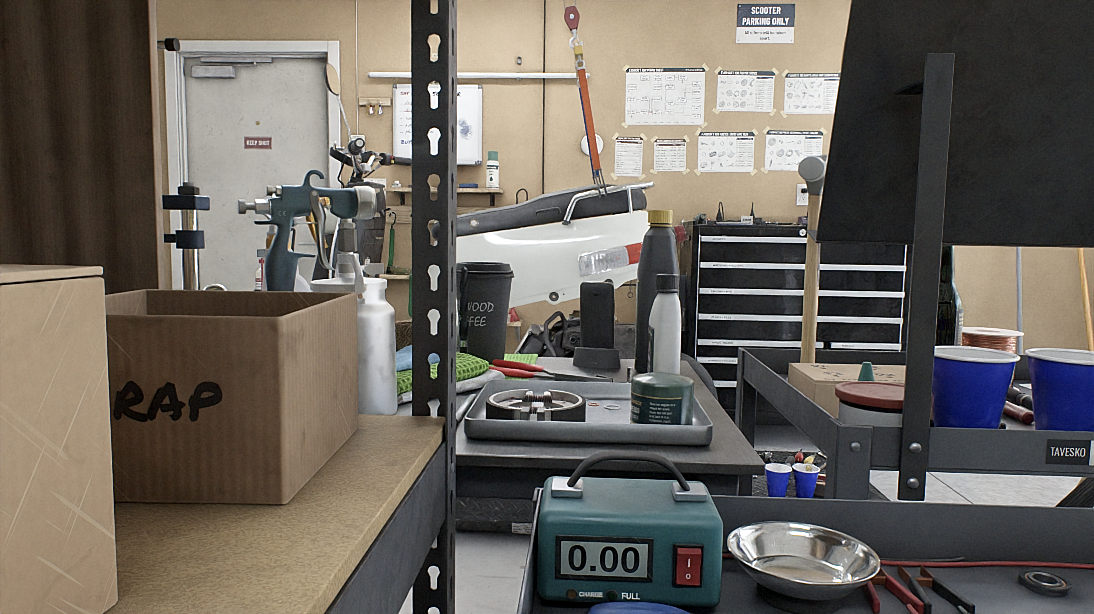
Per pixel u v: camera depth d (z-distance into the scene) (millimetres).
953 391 764
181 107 4181
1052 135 755
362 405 794
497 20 4023
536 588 569
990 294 4022
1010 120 751
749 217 3817
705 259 3612
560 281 2640
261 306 590
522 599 451
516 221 2690
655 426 738
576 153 4069
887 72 740
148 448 431
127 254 729
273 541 385
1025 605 555
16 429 262
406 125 4093
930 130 678
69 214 728
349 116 4117
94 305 301
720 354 3653
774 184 4027
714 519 520
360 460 521
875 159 774
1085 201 779
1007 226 795
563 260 2626
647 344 1103
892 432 715
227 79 4186
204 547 377
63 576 287
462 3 4024
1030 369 790
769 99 3985
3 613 259
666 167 4049
